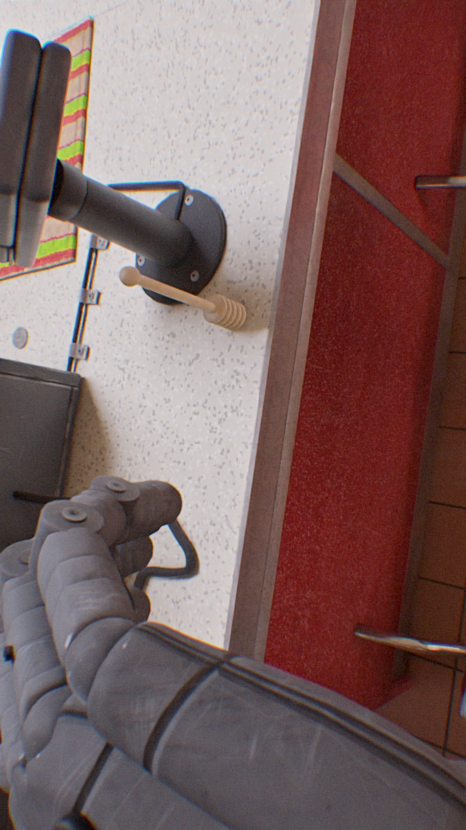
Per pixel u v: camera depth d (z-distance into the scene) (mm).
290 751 78
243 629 442
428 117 1059
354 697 1044
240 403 446
